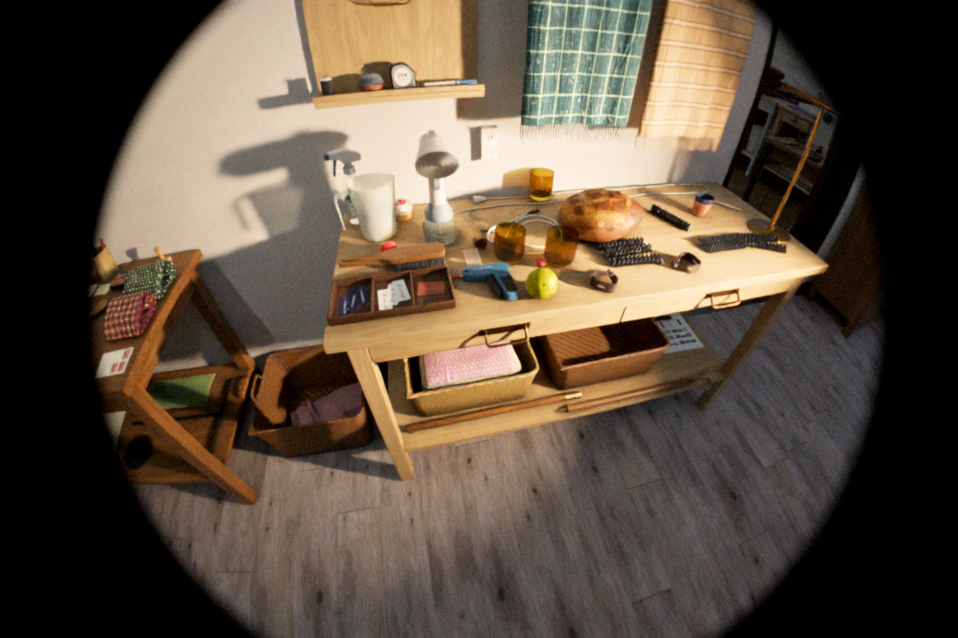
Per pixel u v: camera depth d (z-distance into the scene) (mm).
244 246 1081
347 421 1164
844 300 1761
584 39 781
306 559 1046
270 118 862
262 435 1127
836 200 1606
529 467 1300
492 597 993
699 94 922
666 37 801
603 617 946
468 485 1249
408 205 1013
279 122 875
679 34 798
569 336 1449
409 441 1120
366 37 785
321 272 1216
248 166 927
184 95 757
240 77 777
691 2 750
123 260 985
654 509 1180
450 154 725
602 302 782
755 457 1302
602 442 1372
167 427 800
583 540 1114
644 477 1266
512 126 1031
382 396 881
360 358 771
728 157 1262
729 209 1133
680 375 1317
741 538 1084
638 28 768
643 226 1027
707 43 829
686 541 1095
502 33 857
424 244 866
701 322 1864
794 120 2733
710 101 946
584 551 1088
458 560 1070
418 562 1062
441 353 1172
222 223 1012
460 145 1036
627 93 877
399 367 1334
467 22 811
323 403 1451
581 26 754
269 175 959
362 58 814
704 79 894
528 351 1204
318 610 939
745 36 811
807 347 1728
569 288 814
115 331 727
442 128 991
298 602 949
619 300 790
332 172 1001
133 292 819
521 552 1089
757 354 1697
